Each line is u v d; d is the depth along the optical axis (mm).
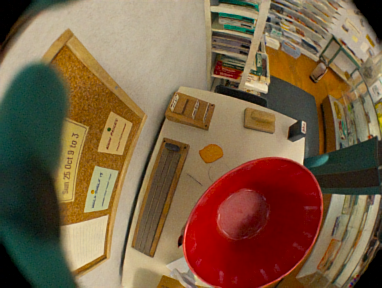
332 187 341
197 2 290
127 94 224
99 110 161
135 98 253
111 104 183
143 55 217
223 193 282
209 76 890
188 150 339
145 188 332
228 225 279
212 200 255
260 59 732
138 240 277
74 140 127
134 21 142
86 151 154
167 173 317
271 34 1473
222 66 792
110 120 192
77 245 118
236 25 438
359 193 151
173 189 310
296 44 1359
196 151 342
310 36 1098
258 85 834
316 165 434
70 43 62
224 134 344
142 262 270
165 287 196
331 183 344
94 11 64
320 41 1008
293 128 290
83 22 63
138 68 223
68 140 116
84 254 129
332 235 482
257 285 113
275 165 196
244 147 329
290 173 195
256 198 287
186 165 335
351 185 206
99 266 176
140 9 132
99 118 166
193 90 390
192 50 460
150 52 233
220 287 122
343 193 262
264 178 255
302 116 1159
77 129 128
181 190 321
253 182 280
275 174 226
